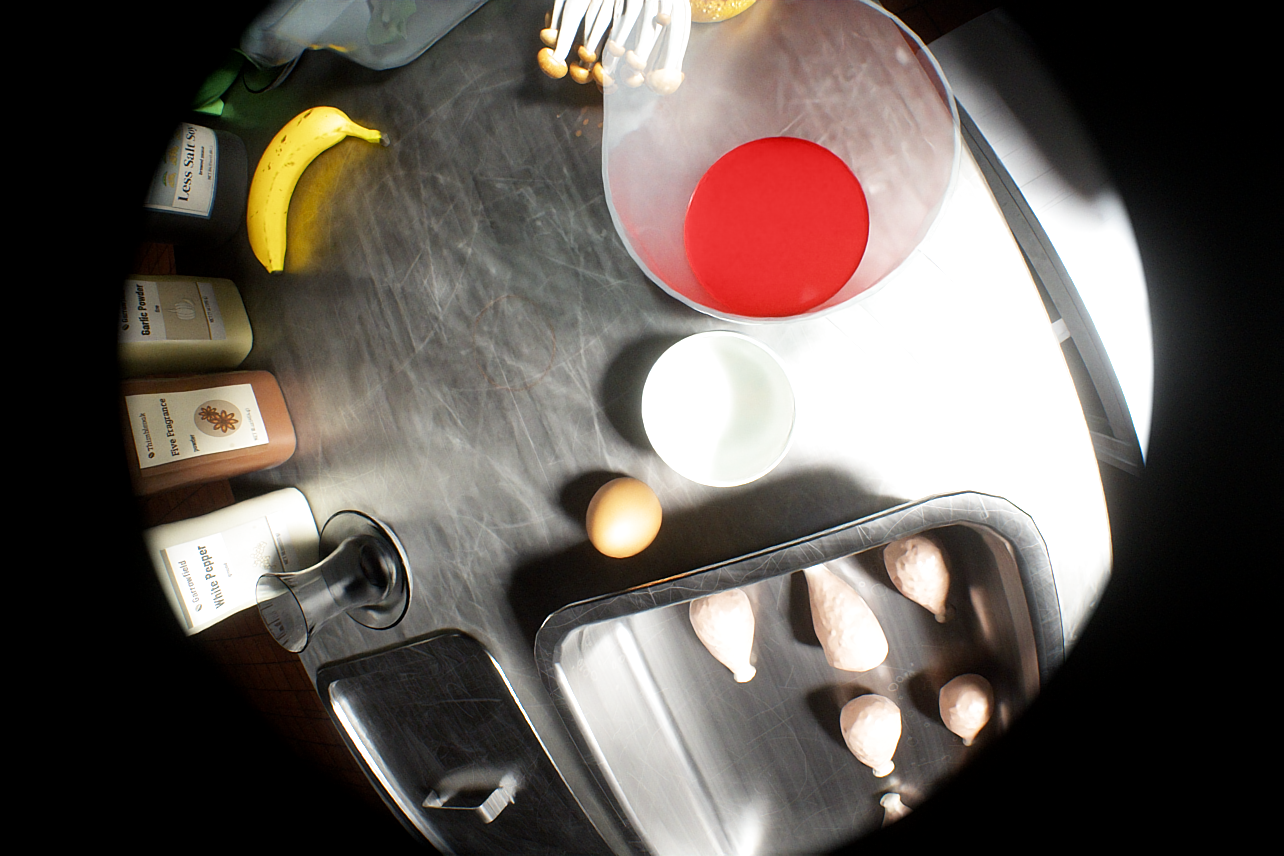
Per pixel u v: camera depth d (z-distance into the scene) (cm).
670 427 26.2
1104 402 37.1
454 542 33.7
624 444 28.9
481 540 32.9
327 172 35.6
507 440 31.6
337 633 39.3
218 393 33.2
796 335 25.3
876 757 22.5
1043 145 33.8
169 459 27.8
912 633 24.1
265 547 33.6
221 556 30.1
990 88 34.7
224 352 37.4
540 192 29.5
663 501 28.4
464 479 33.0
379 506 35.9
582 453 29.9
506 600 32.6
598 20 22.6
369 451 35.8
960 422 22.9
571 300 29.4
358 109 34.2
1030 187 34.5
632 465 28.8
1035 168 34.2
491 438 32.0
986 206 21.8
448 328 32.5
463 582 33.7
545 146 29.2
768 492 26.3
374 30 30.4
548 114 29.0
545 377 30.3
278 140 33.0
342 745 179.9
